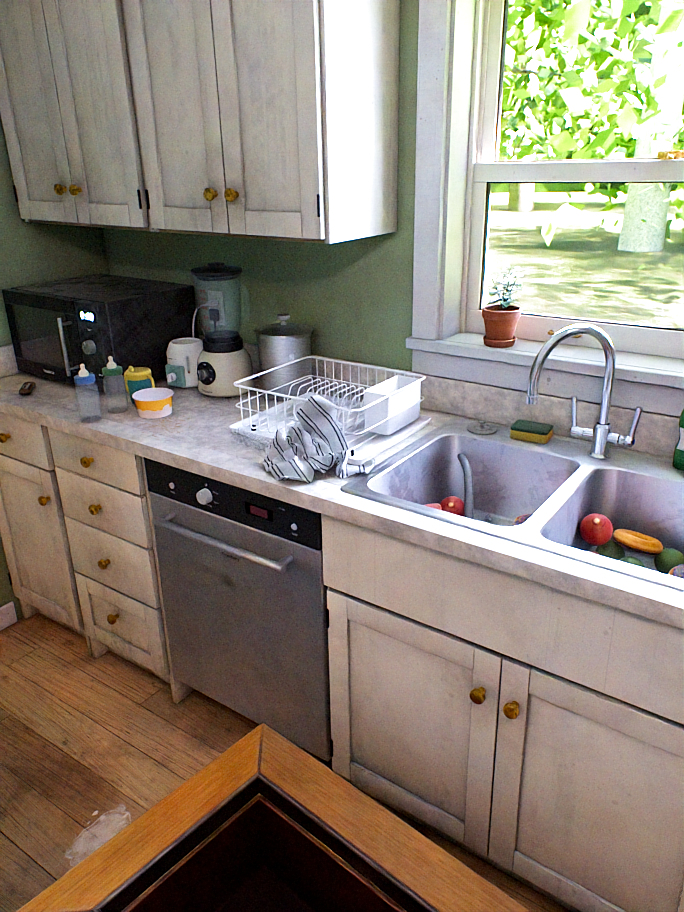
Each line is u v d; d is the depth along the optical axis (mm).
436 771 1684
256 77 1704
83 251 2639
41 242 2502
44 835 1877
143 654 2279
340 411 2077
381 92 1791
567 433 1865
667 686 1264
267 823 1556
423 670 1603
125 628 2308
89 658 2517
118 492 2066
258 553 1810
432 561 1477
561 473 1765
